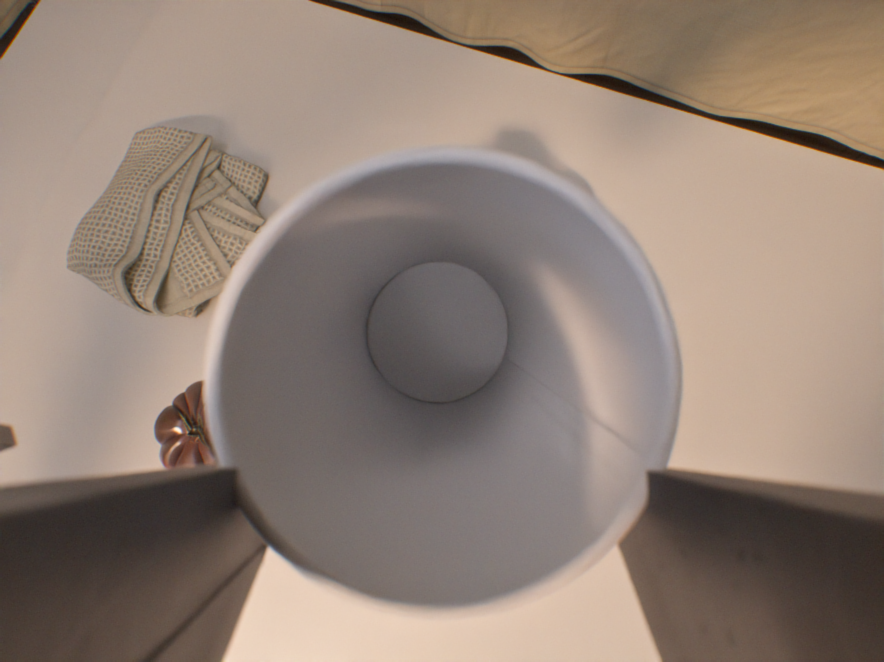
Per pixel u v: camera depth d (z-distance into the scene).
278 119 0.525
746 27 0.395
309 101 0.527
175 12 0.567
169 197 0.468
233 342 0.095
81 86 0.554
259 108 0.530
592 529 0.100
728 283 0.449
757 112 0.473
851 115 0.442
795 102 0.449
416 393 0.227
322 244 0.114
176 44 0.557
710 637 0.073
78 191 0.523
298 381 0.133
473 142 0.501
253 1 0.562
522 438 0.156
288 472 0.110
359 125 0.516
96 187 0.523
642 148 0.486
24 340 0.489
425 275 0.224
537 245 0.130
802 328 0.435
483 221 0.134
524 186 0.097
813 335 0.433
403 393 0.227
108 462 0.456
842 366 0.426
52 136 0.542
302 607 0.415
